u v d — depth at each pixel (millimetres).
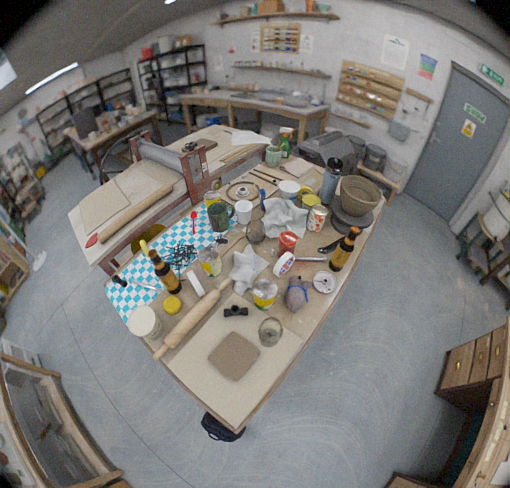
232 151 1211
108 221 867
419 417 968
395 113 1690
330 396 1164
